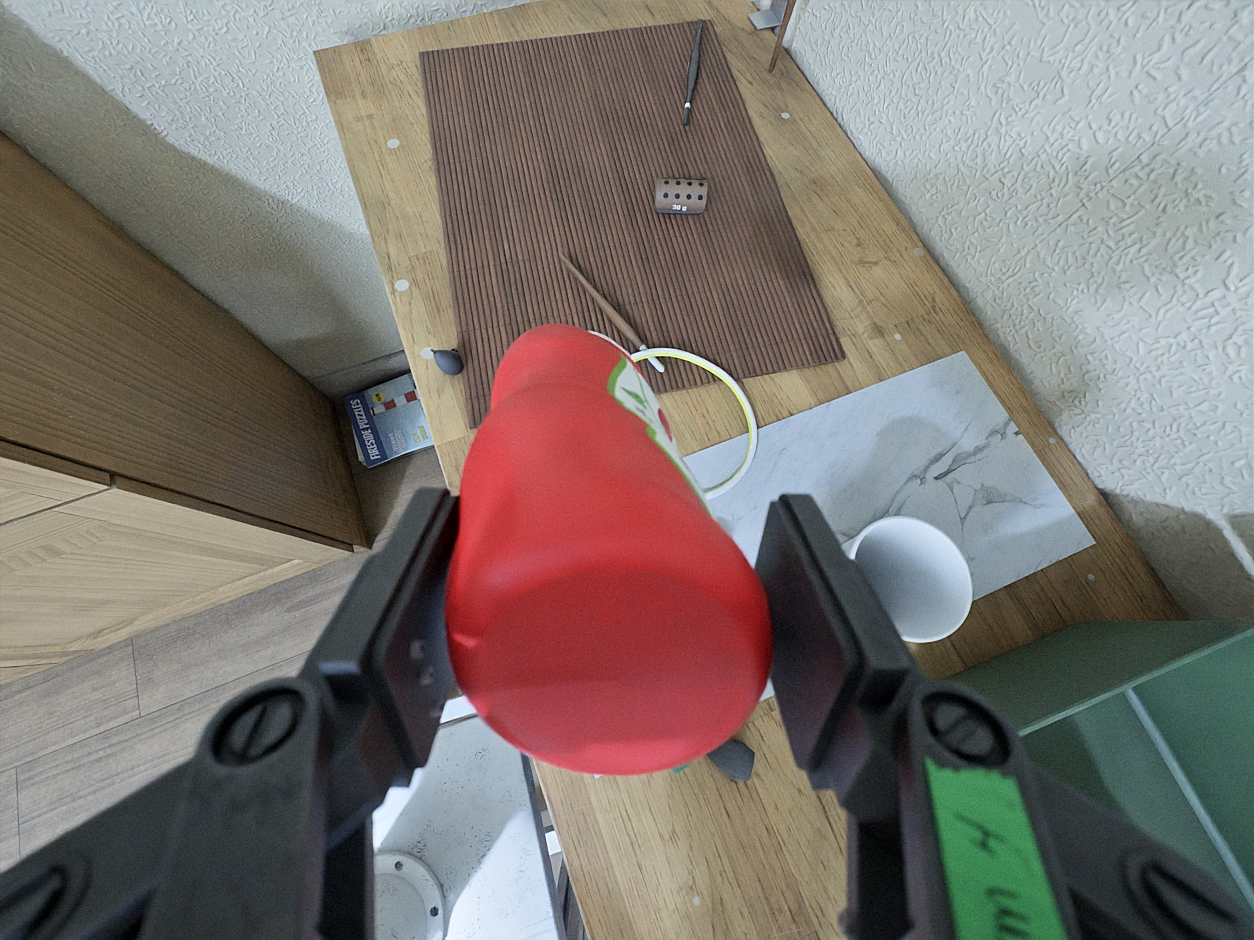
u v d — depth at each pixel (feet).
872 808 0.214
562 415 0.278
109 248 2.273
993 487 1.481
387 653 0.209
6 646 2.817
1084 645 1.183
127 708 3.547
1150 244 1.229
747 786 1.226
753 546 1.404
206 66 2.032
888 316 1.662
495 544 0.227
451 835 1.673
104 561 2.329
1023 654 1.266
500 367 0.440
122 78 1.968
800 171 1.846
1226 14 0.995
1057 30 1.252
